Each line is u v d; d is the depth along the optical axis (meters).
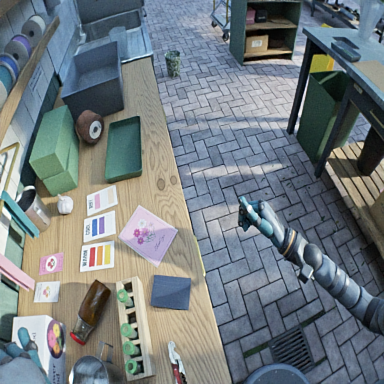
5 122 0.468
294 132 2.183
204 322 0.519
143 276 0.587
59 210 0.670
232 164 1.989
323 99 1.597
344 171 1.608
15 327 0.415
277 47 2.968
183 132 2.236
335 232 1.589
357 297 0.472
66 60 1.295
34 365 0.178
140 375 0.417
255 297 1.393
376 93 1.025
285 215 1.696
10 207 0.502
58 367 0.427
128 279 0.532
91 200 0.722
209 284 1.460
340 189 1.792
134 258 0.615
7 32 0.623
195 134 2.213
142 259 0.613
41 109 0.928
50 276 0.586
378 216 1.315
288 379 0.944
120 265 0.605
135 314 0.511
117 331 0.511
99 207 0.705
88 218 0.685
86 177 0.780
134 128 0.897
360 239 1.530
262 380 0.958
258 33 2.977
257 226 0.508
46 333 0.421
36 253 0.625
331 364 1.114
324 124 1.660
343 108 1.373
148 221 0.673
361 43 1.411
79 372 0.388
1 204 0.450
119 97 0.922
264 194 1.808
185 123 2.309
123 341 0.455
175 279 0.575
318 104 1.674
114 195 0.728
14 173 0.633
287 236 0.512
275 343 1.230
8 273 0.441
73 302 0.548
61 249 0.632
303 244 0.519
